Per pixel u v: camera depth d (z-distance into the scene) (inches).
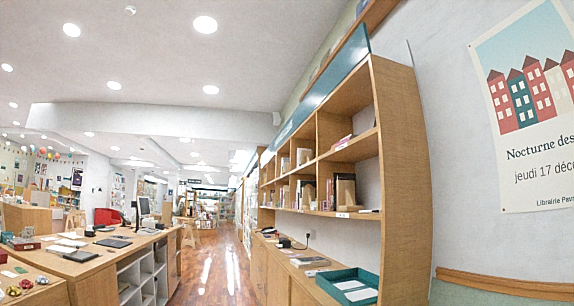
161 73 98.54
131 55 80.93
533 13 11.46
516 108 16.75
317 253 68.12
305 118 61.61
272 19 68.59
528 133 15.29
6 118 117.60
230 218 557.99
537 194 13.75
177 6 59.08
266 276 75.78
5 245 19.33
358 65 35.33
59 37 56.09
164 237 82.38
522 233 14.95
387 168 28.32
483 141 21.90
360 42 34.26
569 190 9.69
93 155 209.09
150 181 441.24
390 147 29.13
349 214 35.66
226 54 87.92
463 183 24.80
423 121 32.13
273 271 66.11
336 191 47.23
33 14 37.86
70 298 21.81
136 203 77.95
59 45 60.56
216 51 85.51
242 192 327.59
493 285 16.63
